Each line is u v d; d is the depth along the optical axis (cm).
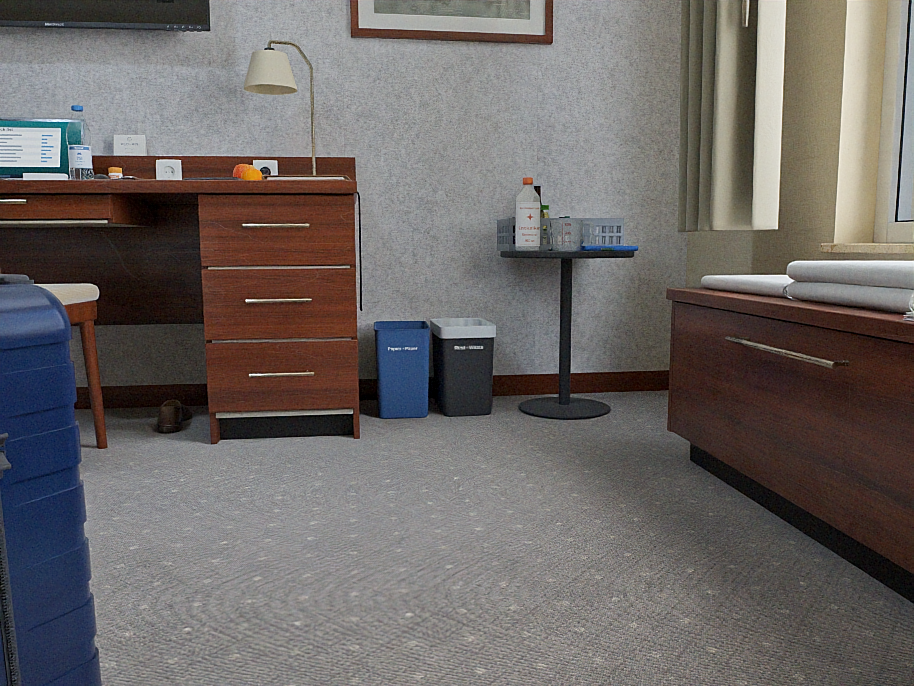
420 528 151.1
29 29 242.1
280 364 212.6
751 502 165.2
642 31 271.8
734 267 250.4
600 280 282.7
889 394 113.9
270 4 252.0
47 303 69.6
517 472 188.0
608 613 115.8
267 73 229.8
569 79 270.4
